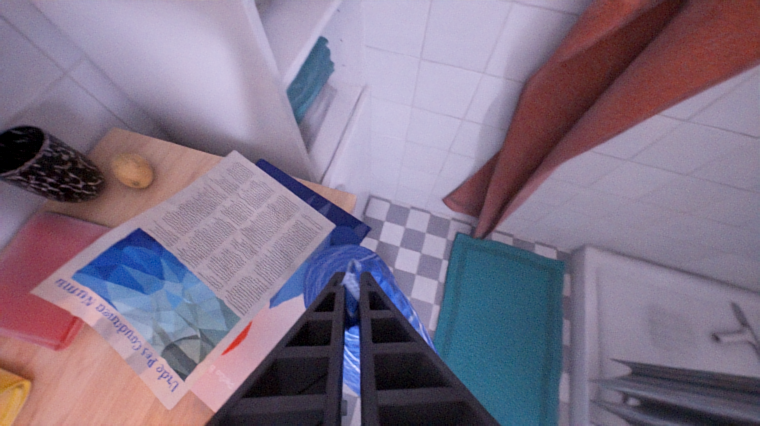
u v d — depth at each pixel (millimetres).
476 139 825
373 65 700
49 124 386
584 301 1083
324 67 599
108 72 420
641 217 924
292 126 413
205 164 433
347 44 634
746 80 503
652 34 410
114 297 341
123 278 347
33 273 347
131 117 489
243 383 57
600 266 1150
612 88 437
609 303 1106
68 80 393
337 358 64
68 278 320
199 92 398
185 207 397
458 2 524
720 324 1089
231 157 439
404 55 653
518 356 1071
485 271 1201
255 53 304
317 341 80
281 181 425
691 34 333
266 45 304
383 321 79
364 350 67
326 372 68
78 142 425
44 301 332
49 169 327
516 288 1178
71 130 412
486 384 1029
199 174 425
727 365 1030
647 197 834
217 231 388
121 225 354
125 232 355
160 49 342
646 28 408
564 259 1246
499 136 789
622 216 948
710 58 327
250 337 335
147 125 521
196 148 575
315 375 68
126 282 347
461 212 1200
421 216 1307
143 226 368
